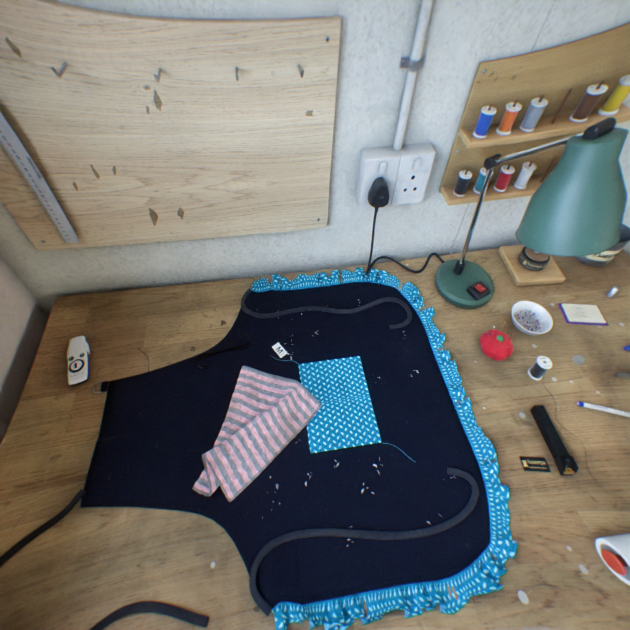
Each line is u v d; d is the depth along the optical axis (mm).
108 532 721
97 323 985
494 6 756
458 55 795
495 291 1072
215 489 751
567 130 884
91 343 951
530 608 677
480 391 895
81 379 877
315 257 1102
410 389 893
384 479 777
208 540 713
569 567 713
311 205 957
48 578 690
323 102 792
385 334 981
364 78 790
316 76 757
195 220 936
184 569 688
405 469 789
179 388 884
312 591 670
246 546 704
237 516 733
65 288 1044
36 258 968
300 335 974
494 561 707
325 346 956
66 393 875
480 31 776
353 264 1147
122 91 728
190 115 770
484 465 797
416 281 1089
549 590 692
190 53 702
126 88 726
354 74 782
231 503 746
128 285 1068
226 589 673
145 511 739
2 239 924
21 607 674
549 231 741
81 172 819
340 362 930
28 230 896
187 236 965
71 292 1056
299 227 998
